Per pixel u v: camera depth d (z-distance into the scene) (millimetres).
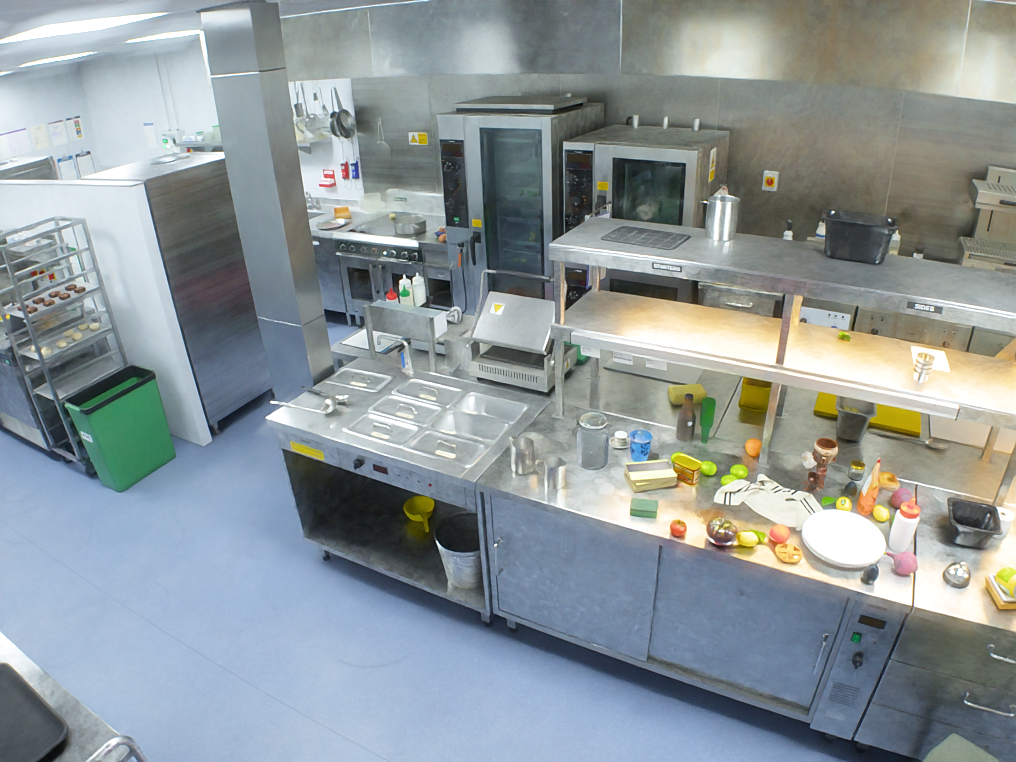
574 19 3222
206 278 4178
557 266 2562
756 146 4539
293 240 2936
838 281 2111
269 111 2644
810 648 2224
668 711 2610
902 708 2094
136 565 3415
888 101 4003
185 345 4167
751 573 2198
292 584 3297
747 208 4770
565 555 2539
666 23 3035
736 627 2337
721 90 4472
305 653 2916
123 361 4191
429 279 5460
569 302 4656
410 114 5702
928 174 4086
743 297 4194
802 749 2412
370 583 3299
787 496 2330
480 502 2595
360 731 2568
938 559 2036
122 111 7460
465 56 3581
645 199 4734
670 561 2339
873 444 2623
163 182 3735
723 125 4577
